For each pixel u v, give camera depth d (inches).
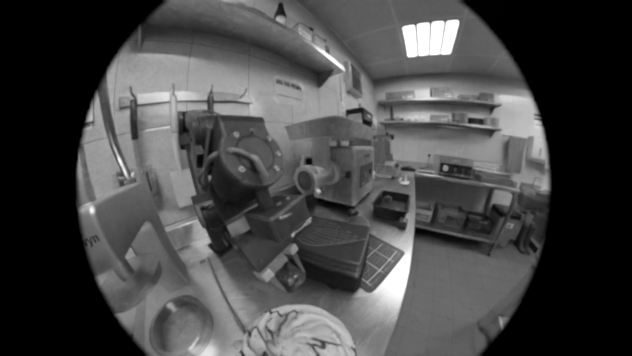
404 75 54.52
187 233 13.48
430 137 57.25
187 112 8.68
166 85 8.48
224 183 3.59
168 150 11.02
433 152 58.28
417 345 14.96
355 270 7.79
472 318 13.22
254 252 5.21
